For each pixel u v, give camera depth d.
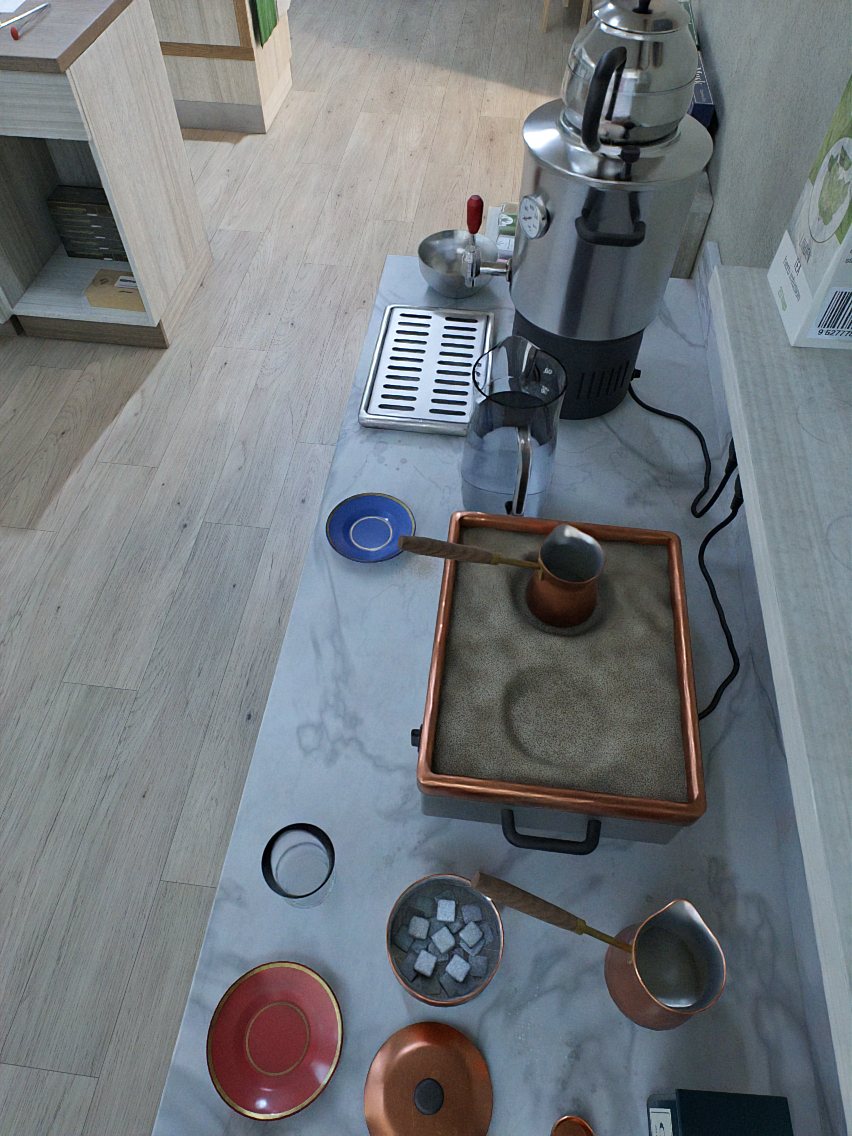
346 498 0.974
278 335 2.585
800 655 0.334
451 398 1.062
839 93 0.811
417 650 0.844
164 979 1.438
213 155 3.316
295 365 2.494
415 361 1.127
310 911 0.684
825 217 0.424
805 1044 0.628
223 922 0.677
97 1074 1.348
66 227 2.522
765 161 1.030
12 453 2.241
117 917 1.501
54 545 2.043
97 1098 1.327
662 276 0.890
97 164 2.007
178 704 1.774
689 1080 0.613
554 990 0.649
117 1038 1.381
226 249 2.887
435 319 1.167
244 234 2.949
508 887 0.575
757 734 0.791
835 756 0.306
